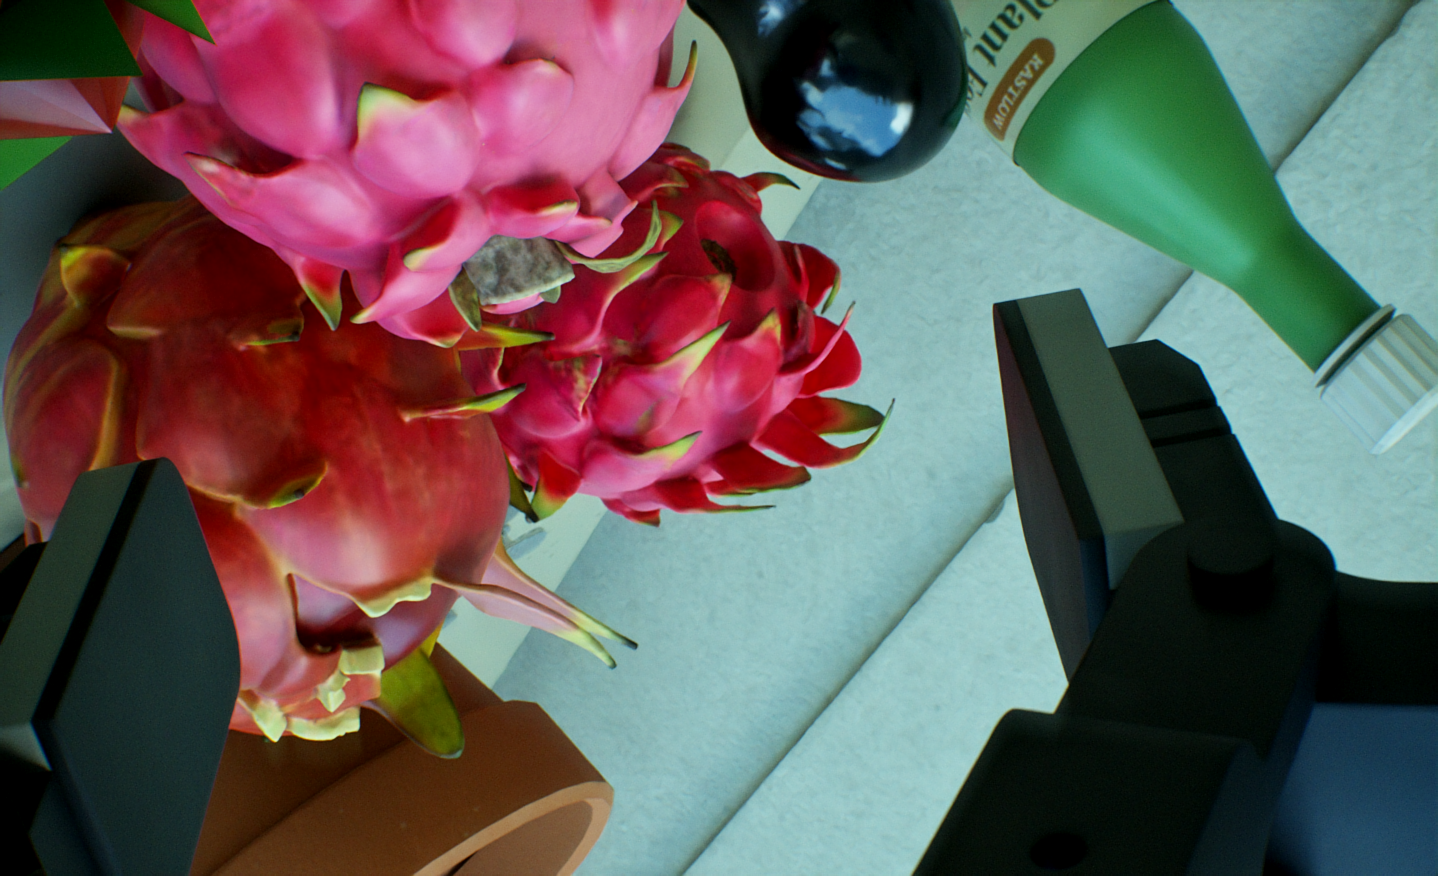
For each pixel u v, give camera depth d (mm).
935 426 712
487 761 463
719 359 489
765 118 419
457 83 294
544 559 784
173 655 152
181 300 354
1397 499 604
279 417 346
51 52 186
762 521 777
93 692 134
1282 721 104
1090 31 464
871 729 767
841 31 405
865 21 405
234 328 350
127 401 356
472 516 367
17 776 129
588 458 498
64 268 356
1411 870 116
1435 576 604
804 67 408
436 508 360
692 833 860
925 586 738
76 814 131
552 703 888
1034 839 92
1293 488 625
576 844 539
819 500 756
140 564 148
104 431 352
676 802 859
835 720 777
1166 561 118
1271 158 601
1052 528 139
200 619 160
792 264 526
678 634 825
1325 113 578
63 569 144
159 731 146
